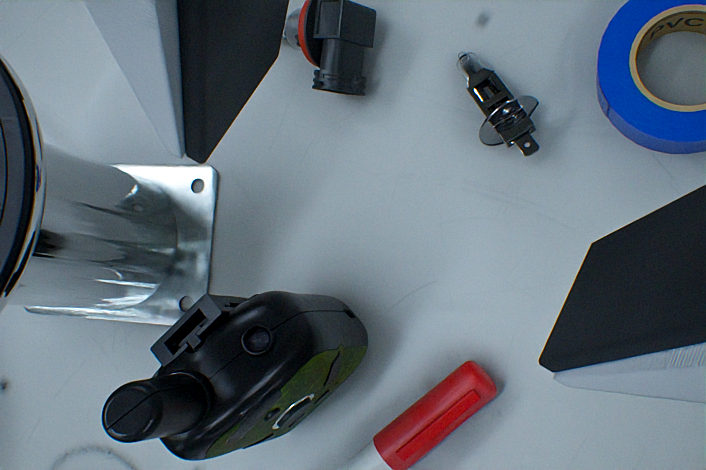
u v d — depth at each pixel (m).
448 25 0.291
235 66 0.057
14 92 0.201
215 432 0.215
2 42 0.357
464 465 0.269
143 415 0.191
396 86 0.295
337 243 0.294
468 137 0.283
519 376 0.267
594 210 0.266
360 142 0.296
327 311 0.251
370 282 0.288
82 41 0.343
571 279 0.266
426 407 0.262
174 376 0.210
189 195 0.315
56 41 0.348
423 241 0.284
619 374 0.056
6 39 0.357
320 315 0.241
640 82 0.250
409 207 0.287
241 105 0.067
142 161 0.325
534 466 0.262
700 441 0.247
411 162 0.289
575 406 0.260
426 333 0.279
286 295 0.235
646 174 0.263
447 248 0.280
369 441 0.280
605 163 0.267
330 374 0.242
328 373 0.242
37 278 0.244
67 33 0.346
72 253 0.252
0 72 0.202
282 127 0.307
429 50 0.292
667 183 0.260
